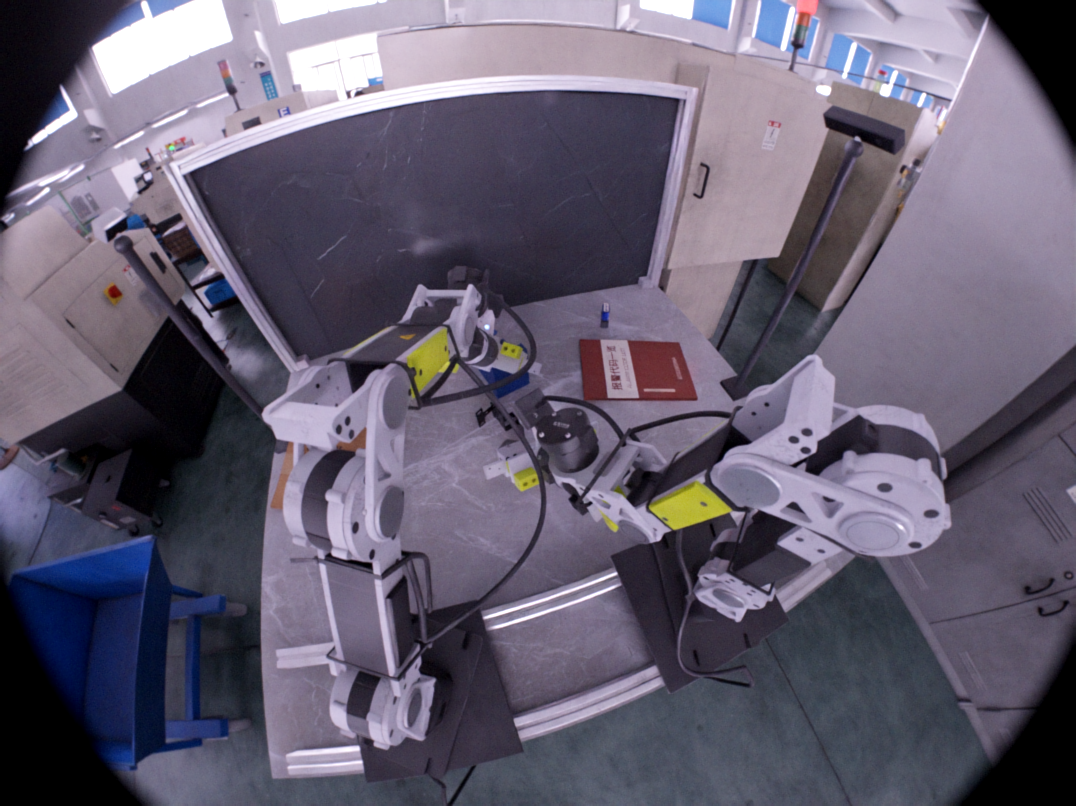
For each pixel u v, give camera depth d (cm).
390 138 51.4
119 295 89.7
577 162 67.5
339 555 19.6
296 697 34.6
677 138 66.3
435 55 54.0
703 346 84.2
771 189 97.1
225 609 82.5
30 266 48.0
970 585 64.7
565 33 57.8
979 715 50.4
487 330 57.2
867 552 16.4
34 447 76.6
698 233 103.5
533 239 79.8
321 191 53.4
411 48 51.1
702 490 23.3
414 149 54.7
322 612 43.9
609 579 47.6
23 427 66.8
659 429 68.1
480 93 48.6
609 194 76.1
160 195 281.4
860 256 184.6
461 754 30.6
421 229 68.2
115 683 43.8
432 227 68.8
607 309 84.5
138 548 49.0
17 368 54.6
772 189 97.2
